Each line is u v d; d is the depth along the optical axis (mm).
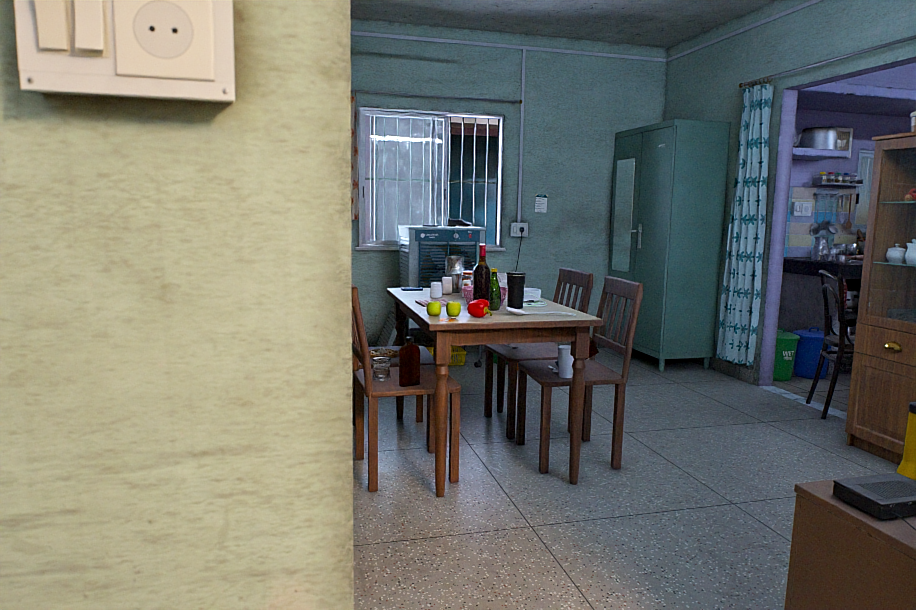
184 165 629
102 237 620
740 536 2397
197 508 681
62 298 619
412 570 2132
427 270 4739
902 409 3055
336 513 718
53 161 600
